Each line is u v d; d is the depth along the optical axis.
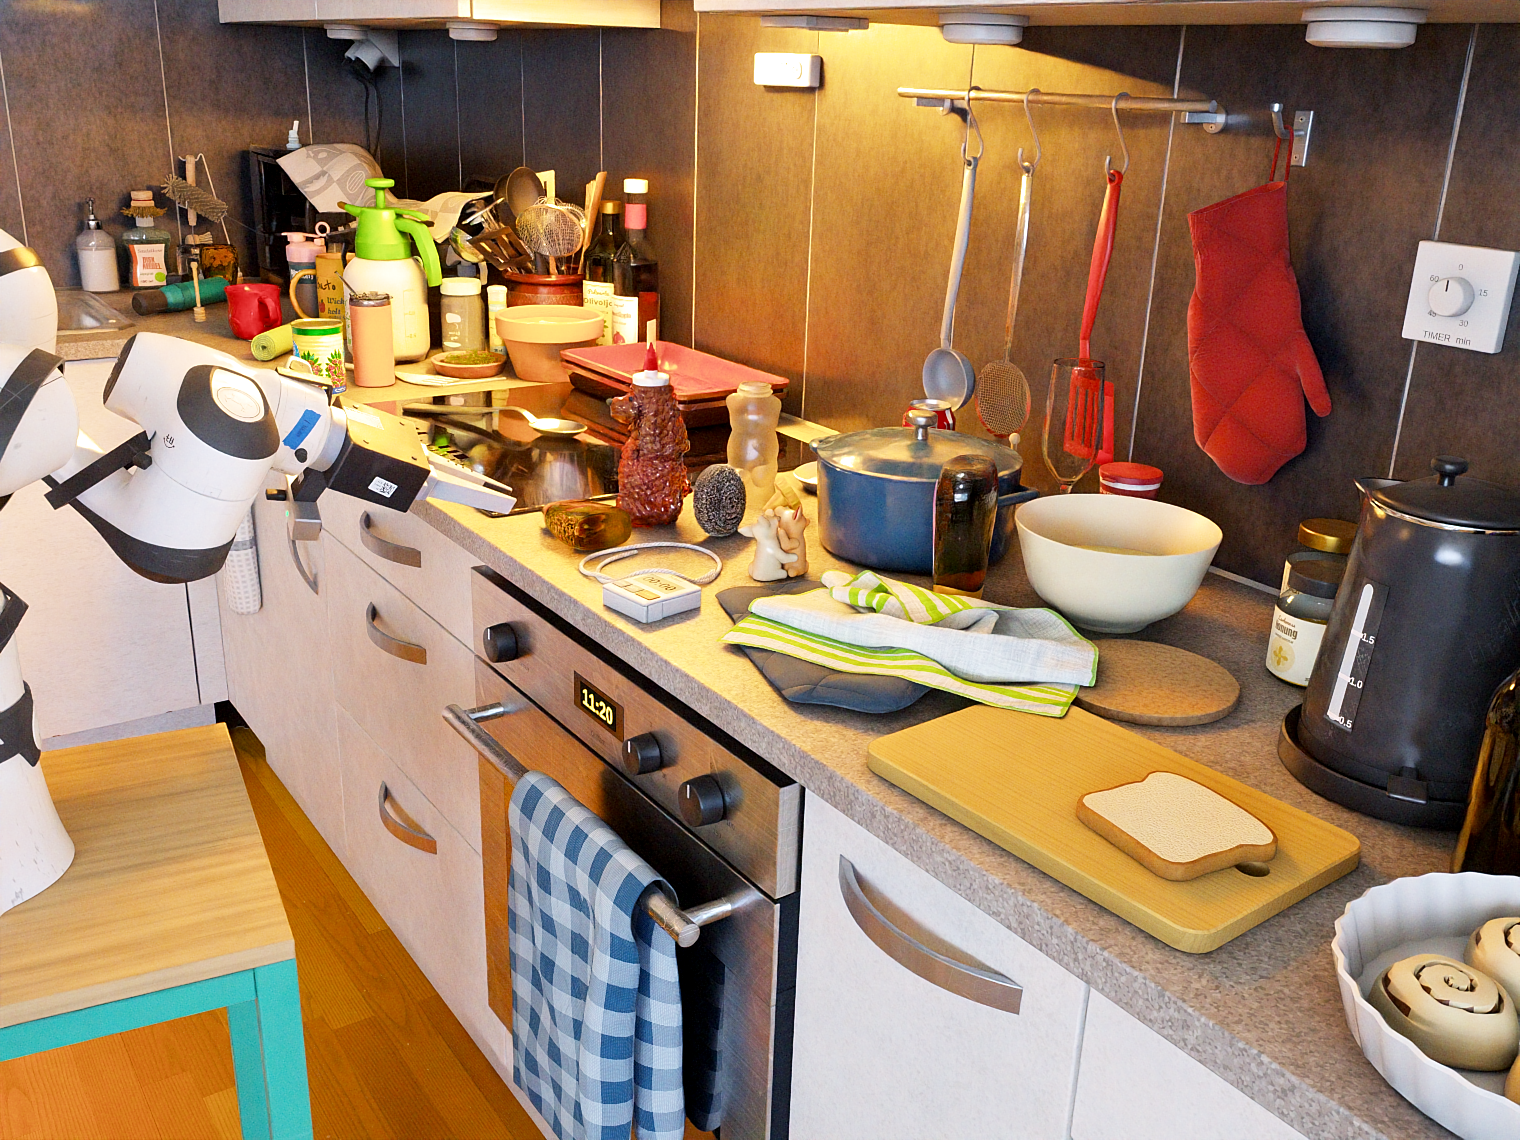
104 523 1.188
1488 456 1.212
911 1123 1.061
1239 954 0.826
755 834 1.137
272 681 2.471
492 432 1.902
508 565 1.456
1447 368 1.228
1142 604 1.246
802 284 1.981
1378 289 1.269
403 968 2.248
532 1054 1.425
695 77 2.114
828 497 1.459
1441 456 0.986
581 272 2.376
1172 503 1.504
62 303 2.797
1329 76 1.273
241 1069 1.384
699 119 2.125
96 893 1.023
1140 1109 0.855
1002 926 0.934
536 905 1.338
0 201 2.825
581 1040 1.260
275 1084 1.007
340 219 2.593
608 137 2.359
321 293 2.495
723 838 1.182
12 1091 1.955
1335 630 1.015
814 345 1.982
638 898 1.199
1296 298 1.301
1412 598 0.954
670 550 1.481
